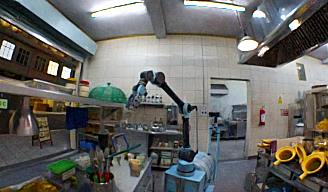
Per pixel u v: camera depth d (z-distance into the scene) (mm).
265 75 2708
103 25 2578
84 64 2869
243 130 4610
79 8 1829
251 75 2746
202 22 2515
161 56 3005
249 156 2475
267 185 1044
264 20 905
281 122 2489
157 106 2847
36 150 1730
